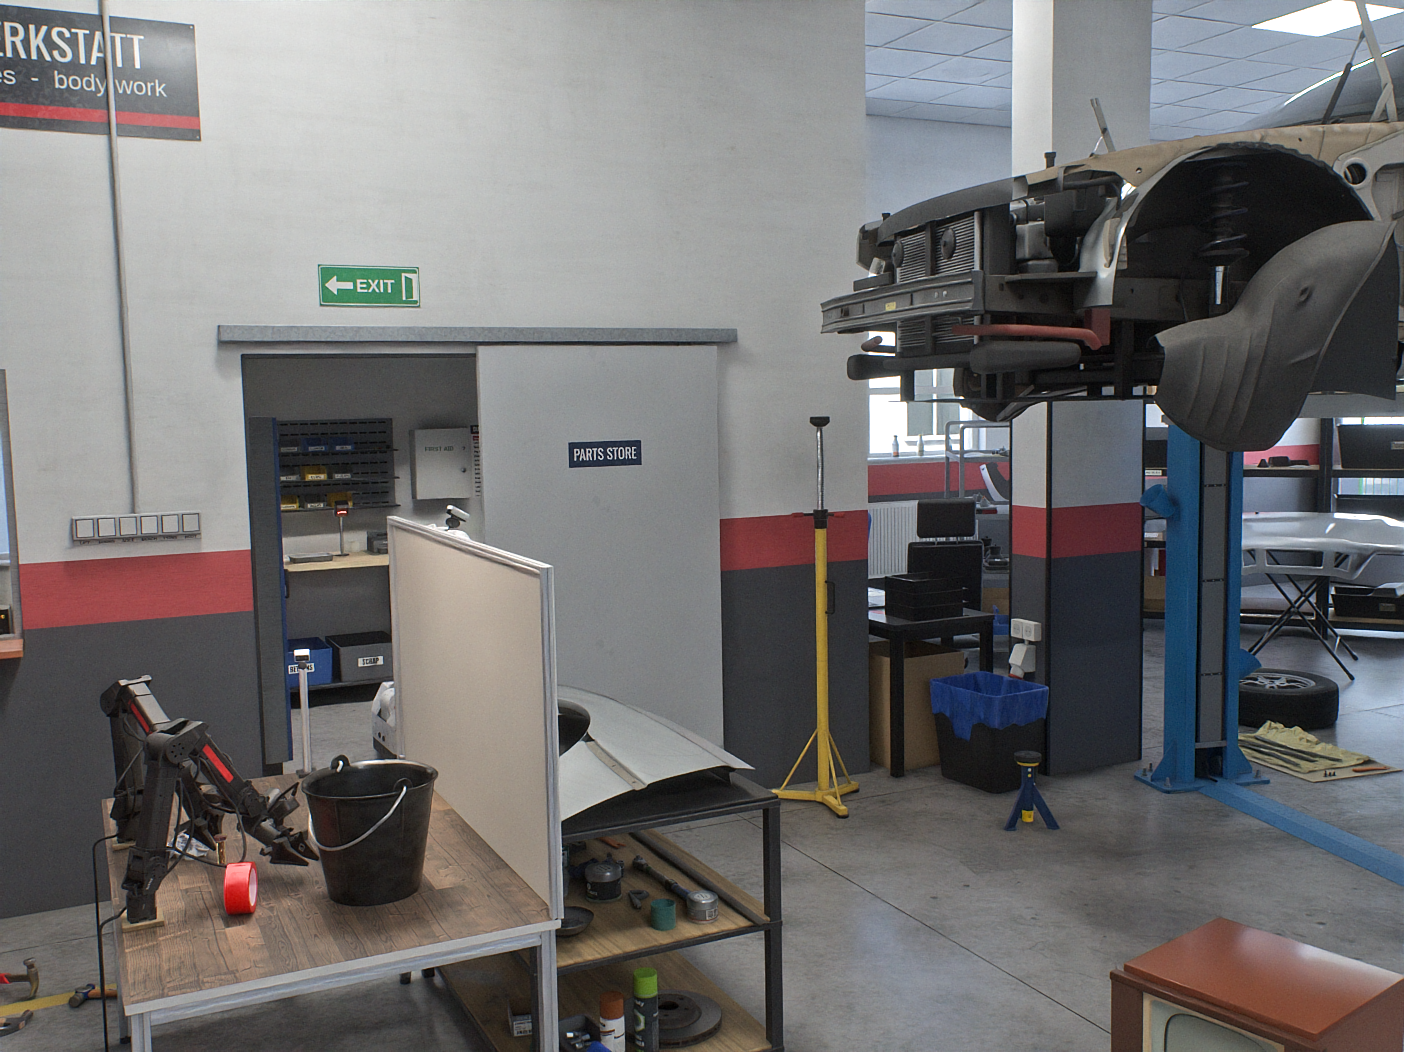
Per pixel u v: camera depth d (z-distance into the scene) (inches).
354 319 206.83
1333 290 133.61
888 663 256.33
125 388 193.27
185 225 195.11
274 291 201.28
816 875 202.04
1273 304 132.58
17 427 187.57
